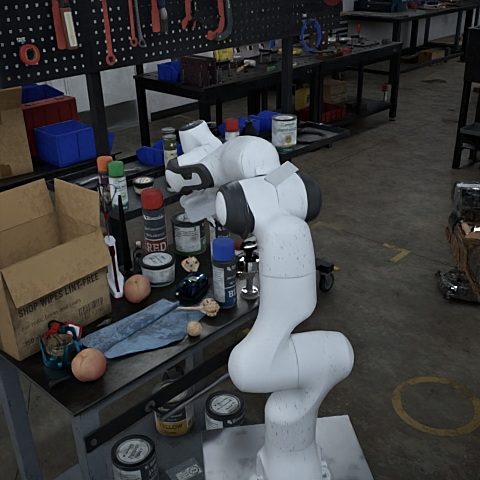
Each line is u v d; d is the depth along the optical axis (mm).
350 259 4035
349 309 3490
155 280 1846
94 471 1503
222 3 2743
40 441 2611
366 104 6721
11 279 1440
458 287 3536
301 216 1227
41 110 2995
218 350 3166
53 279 1517
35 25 2151
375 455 2501
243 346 1208
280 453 1294
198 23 2680
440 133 6579
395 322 3363
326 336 1231
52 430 2668
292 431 1261
